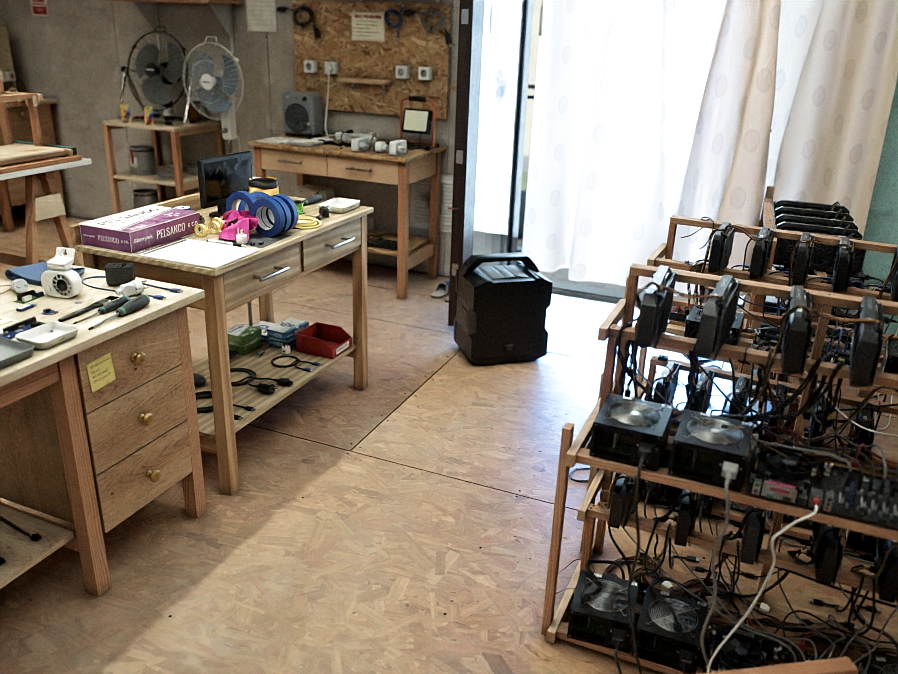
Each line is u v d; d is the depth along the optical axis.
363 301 3.084
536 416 3.055
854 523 1.526
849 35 3.348
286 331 3.069
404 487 2.556
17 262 3.887
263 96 4.780
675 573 2.193
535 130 3.985
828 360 2.240
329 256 2.782
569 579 2.155
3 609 1.967
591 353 3.668
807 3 3.206
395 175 4.057
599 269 4.037
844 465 1.729
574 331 3.927
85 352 1.832
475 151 3.618
